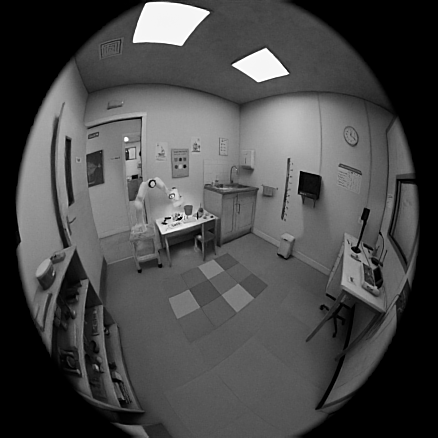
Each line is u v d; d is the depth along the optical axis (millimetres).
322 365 476
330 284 1163
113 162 2162
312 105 1192
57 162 353
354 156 904
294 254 2087
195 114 1922
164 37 431
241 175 2876
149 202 1938
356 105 534
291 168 1869
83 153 926
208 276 1748
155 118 1561
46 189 286
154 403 327
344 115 808
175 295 1422
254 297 1422
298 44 363
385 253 410
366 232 910
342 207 1247
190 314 1216
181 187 2218
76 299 397
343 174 1137
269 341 915
